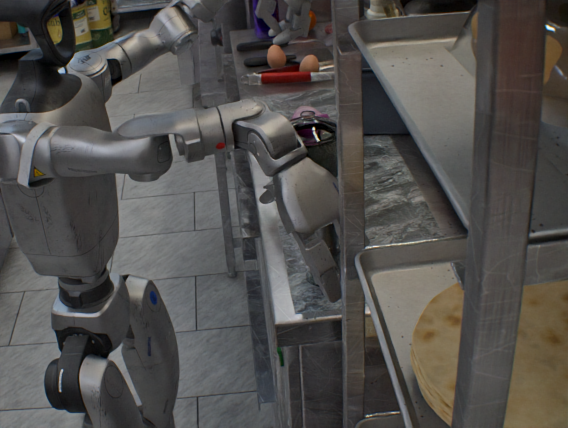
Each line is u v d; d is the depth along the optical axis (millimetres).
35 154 1026
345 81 792
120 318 1340
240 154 1578
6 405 2220
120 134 1004
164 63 4711
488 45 330
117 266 2822
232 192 3220
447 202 1227
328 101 1628
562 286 766
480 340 396
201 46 2771
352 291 910
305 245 965
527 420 614
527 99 335
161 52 1376
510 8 316
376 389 1069
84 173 1023
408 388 707
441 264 873
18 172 1048
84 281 1287
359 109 807
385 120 1442
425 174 1314
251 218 1356
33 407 2205
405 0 2102
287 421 1181
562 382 647
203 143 1000
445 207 1214
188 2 1348
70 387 1251
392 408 1088
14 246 3013
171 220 3072
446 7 1919
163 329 1485
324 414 1087
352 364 961
